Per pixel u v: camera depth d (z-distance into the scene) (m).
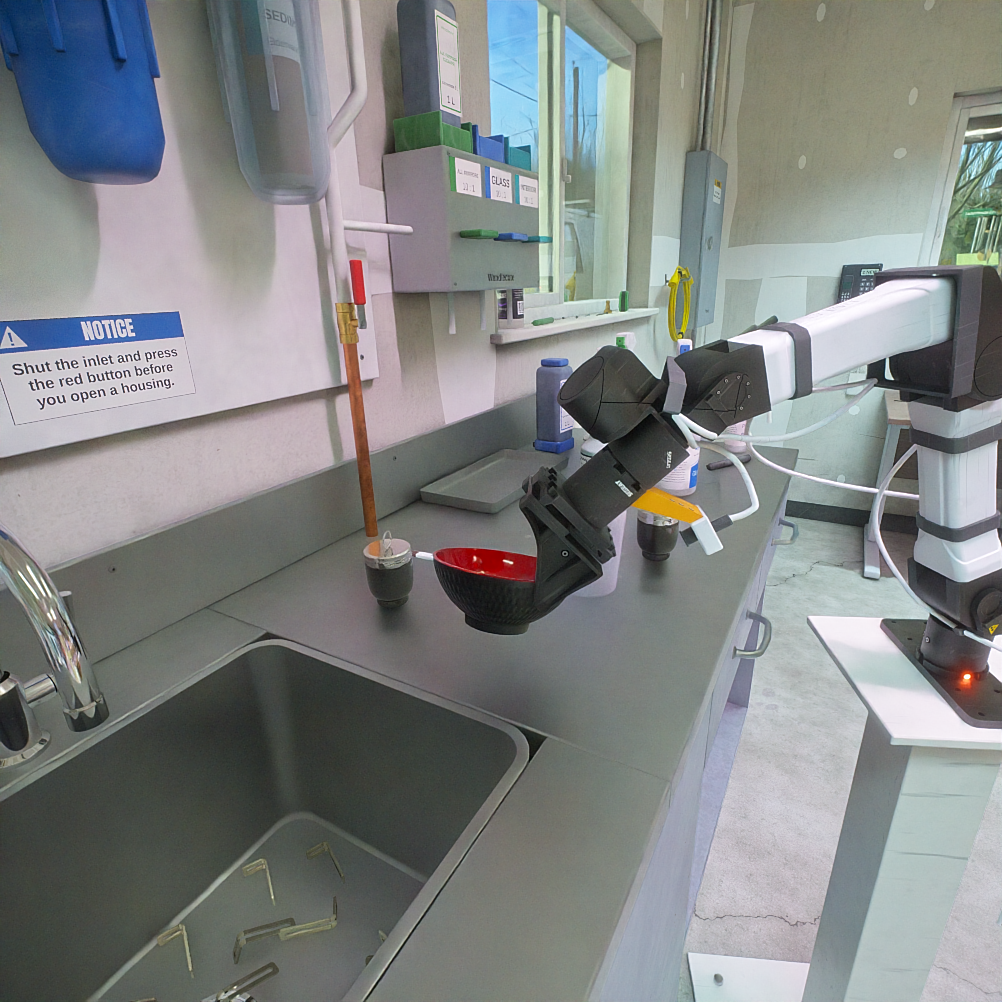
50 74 0.492
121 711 0.619
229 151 0.746
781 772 1.655
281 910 0.682
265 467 0.888
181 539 0.771
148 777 0.629
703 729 0.731
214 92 0.719
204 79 0.706
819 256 2.942
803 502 3.345
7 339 0.579
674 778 0.522
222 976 0.618
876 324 0.504
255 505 0.863
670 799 0.521
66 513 0.664
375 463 1.076
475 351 1.333
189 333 0.737
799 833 1.472
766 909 1.298
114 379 0.669
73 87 0.497
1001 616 0.623
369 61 0.943
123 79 0.516
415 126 0.956
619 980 0.493
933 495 0.606
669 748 0.547
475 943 0.390
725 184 2.757
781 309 3.097
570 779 0.516
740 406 0.488
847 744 1.746
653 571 0.880
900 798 0.714
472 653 0.698
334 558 0.956
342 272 0.882
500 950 0.386
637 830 0.467
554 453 1.505
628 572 0.879
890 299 0.501
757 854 1.422
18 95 0.559
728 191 3.047
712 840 1.354
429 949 0.387
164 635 0.755
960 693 0.649
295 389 0.892
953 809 0.712
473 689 0.635
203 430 0.792
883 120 2.660
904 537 3.093
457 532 1.042
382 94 0.977
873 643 0.758
